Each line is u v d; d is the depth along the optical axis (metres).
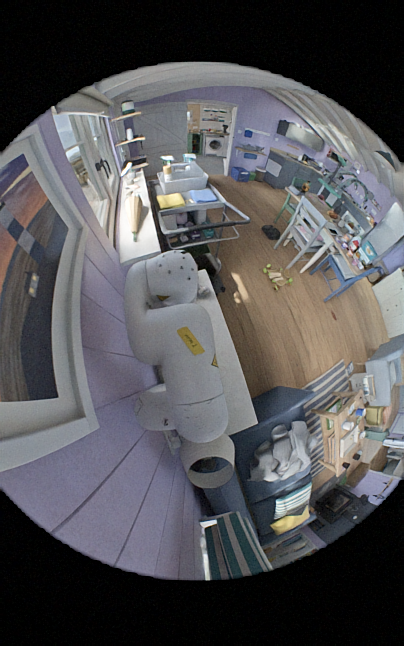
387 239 0.991
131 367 0.431
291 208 1.553
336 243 1.009
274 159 1.902
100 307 0.339
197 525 0.223
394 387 1.196
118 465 0.172
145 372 0.549
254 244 1.848
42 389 0.104
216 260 1.275
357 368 1.377
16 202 0.056
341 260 1.258
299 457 0.639
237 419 0.652
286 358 1.429
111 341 0.352
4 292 0.071
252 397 1.318
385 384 0.796
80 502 0.053
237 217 2.011
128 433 0.261
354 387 1.220
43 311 0.138
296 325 1.536
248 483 0.700
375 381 0.975
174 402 0.174
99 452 0.150
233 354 0.746
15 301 0.088
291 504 0.490
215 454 0.333
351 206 1.460
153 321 0.192
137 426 0.316
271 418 0.738
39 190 0.093
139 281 0.211
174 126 1.183
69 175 0.171
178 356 0.181
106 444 0.177
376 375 0.970
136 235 0.607
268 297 1.621
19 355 0.085
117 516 0.076
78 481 0.078
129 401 0.335
